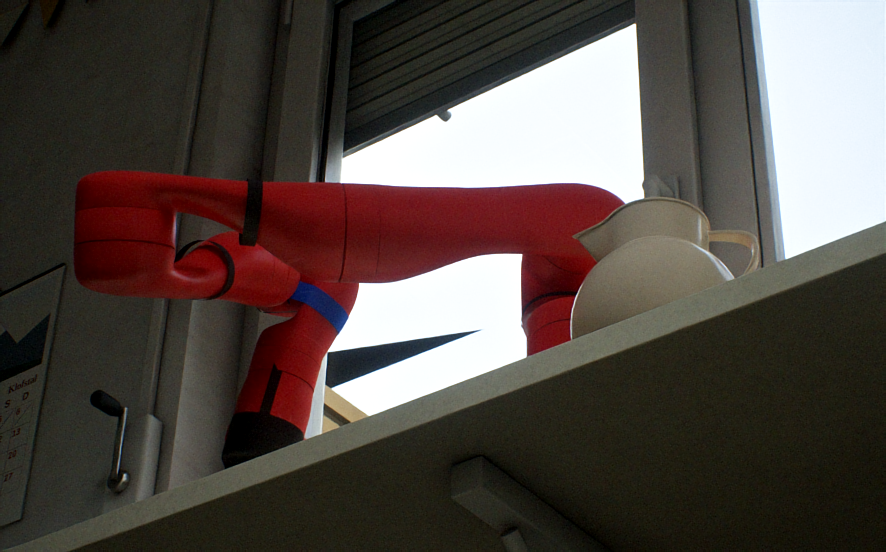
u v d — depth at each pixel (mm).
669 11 2321
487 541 1573
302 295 1890
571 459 1460
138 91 2861
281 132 2708
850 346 1323
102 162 2819
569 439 1436
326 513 1542
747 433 1422
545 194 1713
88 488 2419
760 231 2074
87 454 2459
